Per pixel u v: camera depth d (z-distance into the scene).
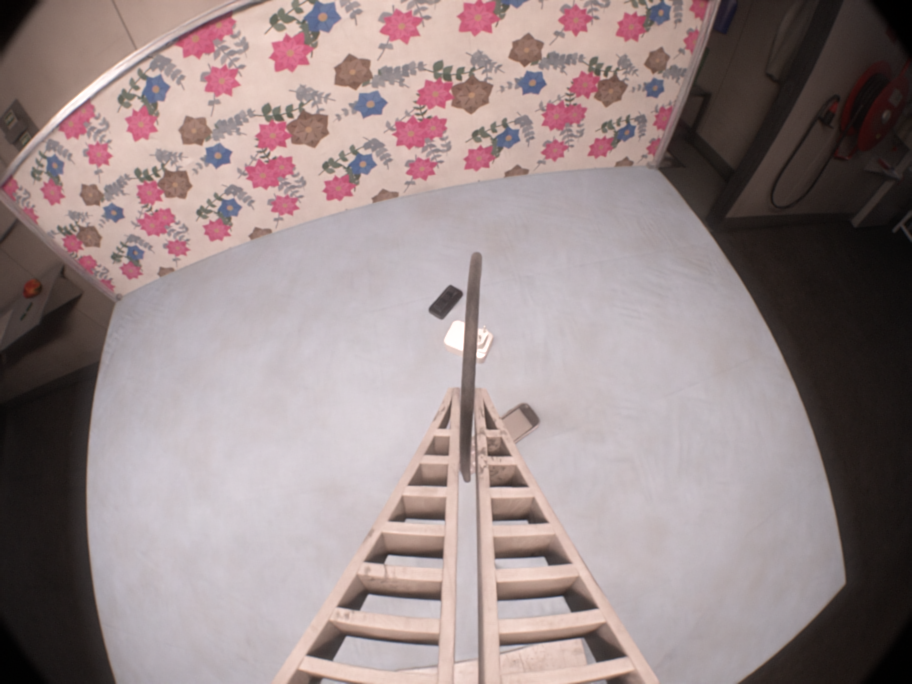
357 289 0.696
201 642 0.369
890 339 1.282
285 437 0.562
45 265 0.728
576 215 0.766
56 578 0.825
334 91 0.527
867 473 0.941
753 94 1.375
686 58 0.532
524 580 0.056
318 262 0.737
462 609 0.427
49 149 0.308
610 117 0.699
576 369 0.596
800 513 0.414
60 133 0.302
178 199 0.598
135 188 0.516
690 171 2.007
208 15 0.295
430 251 0.730
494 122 0.679
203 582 0.430
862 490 0.909
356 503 0.510
